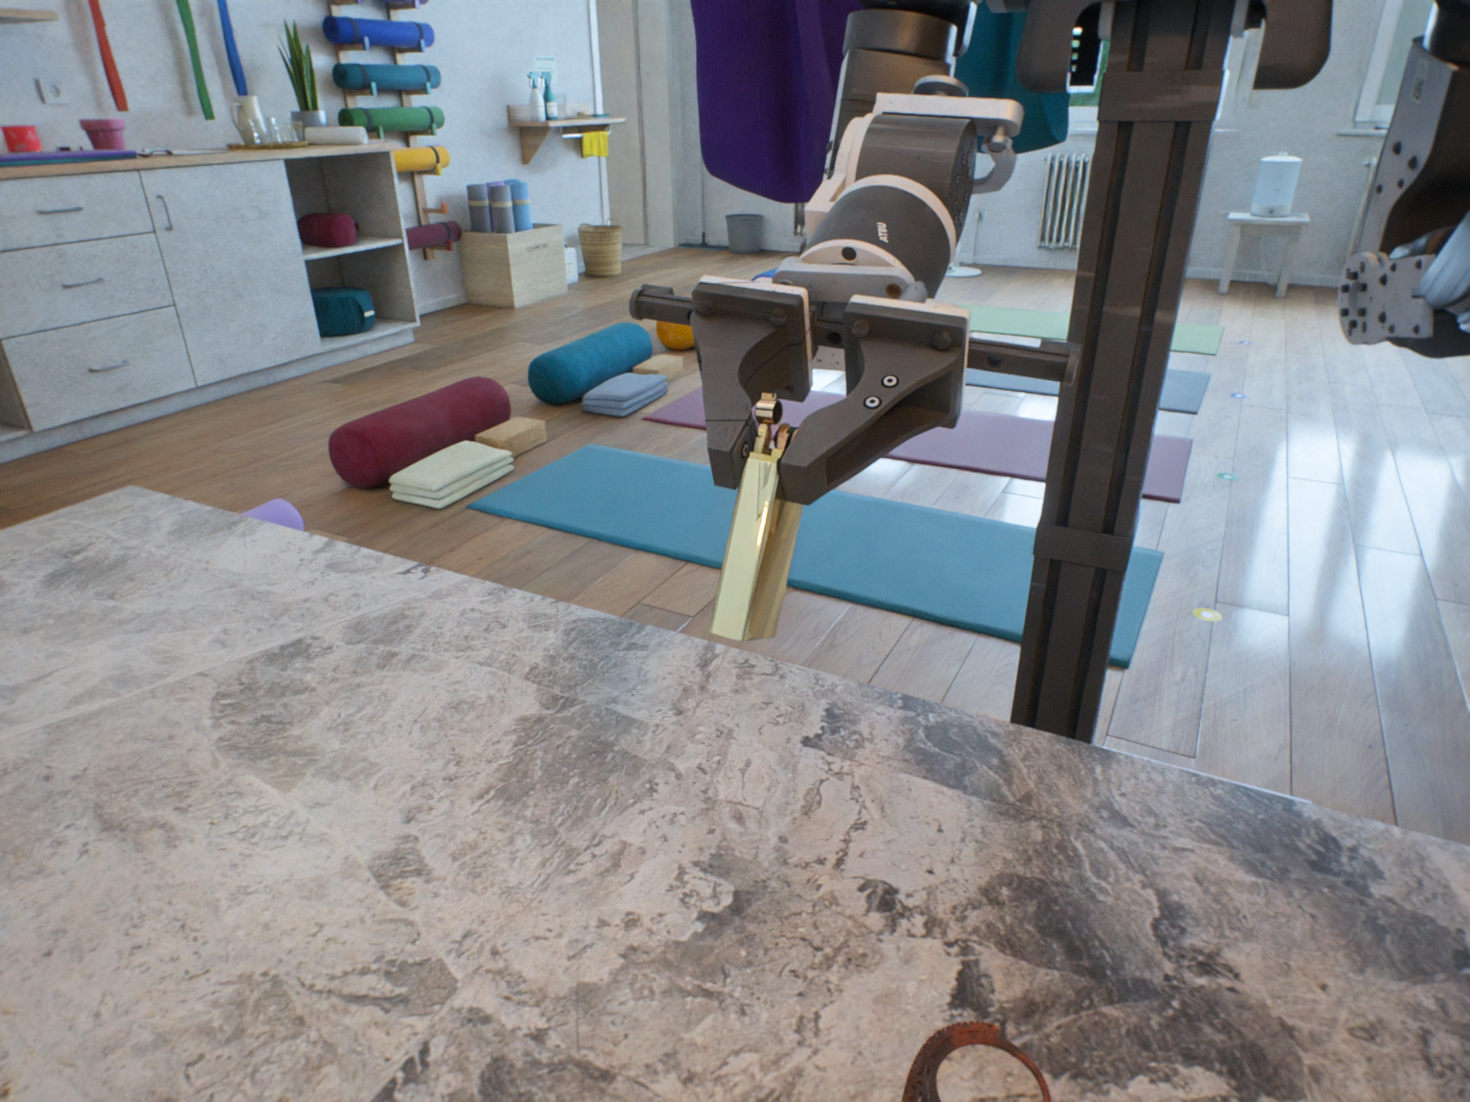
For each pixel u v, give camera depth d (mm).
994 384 3786
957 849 467
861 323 325
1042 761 528
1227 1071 360
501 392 3248
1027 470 2926
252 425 3447
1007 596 2199
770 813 492
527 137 5578
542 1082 360
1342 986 393
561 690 597
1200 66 514
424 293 5188
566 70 5852
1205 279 5821
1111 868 454
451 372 4077
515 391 3802
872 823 485
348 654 639
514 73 5462
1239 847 466
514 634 660
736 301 343
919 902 437
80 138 3537
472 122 5251
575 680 607
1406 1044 369
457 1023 383
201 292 3545
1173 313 560
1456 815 1528
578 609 691
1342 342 4351
